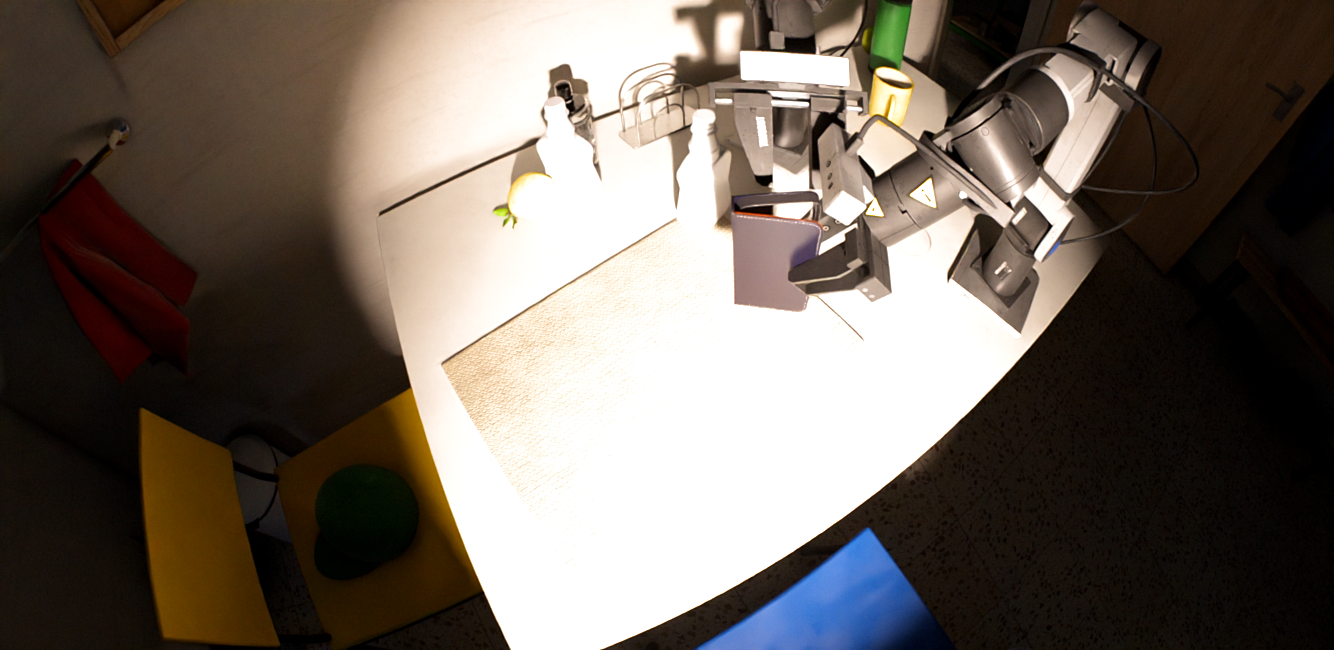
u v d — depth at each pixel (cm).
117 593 65.6
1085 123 33.5
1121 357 110.3
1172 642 51.3
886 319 58.8
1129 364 107.8
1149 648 54.3
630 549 47.8
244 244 74.0
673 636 98.0
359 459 85.1
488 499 52.6
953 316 57.2
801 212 70.8
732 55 93.4
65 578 51.9
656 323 62.7
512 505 52.0
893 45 82.5
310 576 71.1
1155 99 98.4
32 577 42.9
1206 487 71.8
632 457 53.4
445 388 61.5
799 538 45.7
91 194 46.4
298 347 97.9
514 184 71.8
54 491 60.7
